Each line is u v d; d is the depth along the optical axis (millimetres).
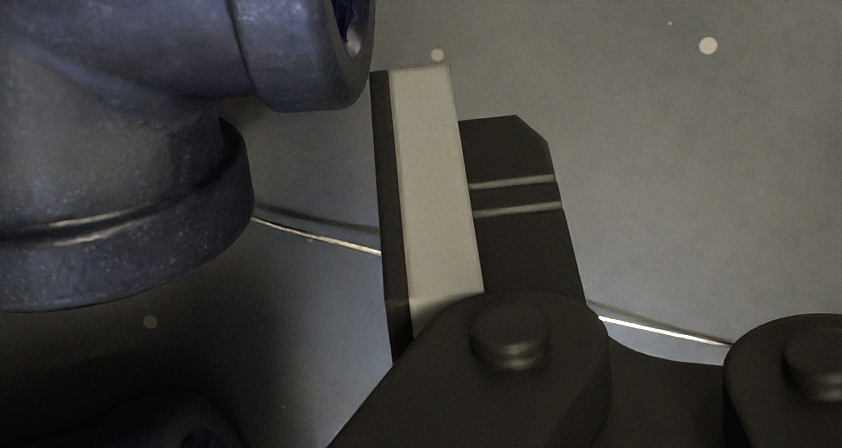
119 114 174
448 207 126
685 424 109
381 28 201
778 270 208
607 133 203
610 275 211
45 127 172
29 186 174
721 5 195
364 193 210
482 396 106
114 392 226
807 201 204
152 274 179
